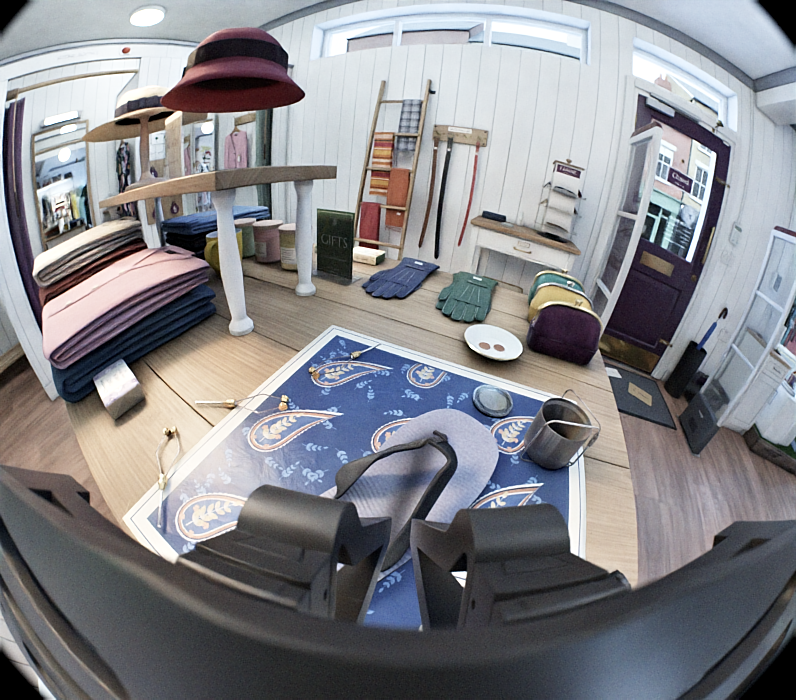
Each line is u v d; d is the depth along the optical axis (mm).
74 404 225
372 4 1192
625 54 760
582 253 1678
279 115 1937
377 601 150
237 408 292
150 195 325
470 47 1229
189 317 400
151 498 176
